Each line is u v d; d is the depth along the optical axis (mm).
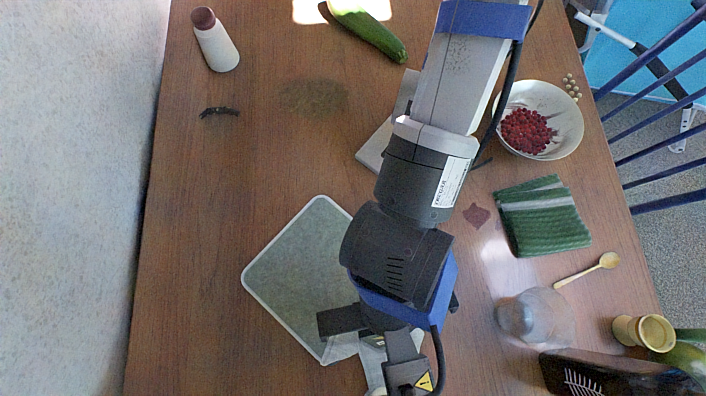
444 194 220
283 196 583
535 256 546
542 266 552
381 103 641
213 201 579
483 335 519
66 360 426
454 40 203
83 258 463
